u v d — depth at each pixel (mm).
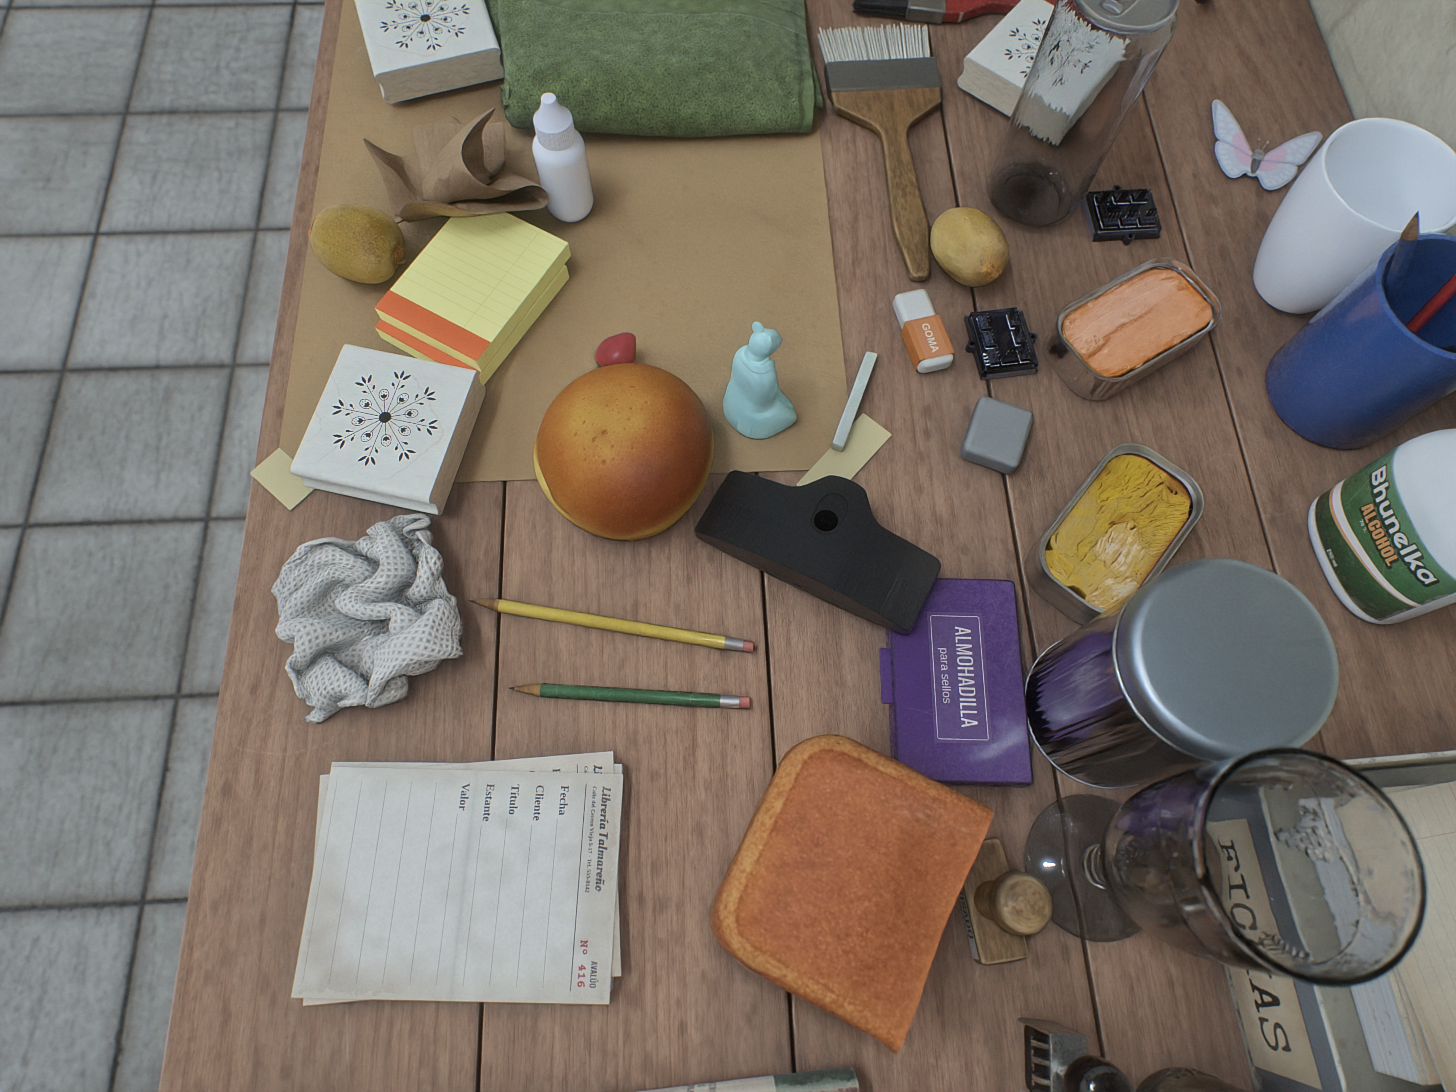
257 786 473
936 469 547
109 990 1172
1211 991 448
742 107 617
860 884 365
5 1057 1143
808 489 508
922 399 564
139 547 1388
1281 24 686
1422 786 449
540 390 559
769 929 360
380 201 607
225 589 1367
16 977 1175
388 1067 429
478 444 545
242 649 499
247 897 454
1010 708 479
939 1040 438
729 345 573
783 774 388
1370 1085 433
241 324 1533
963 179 626
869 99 638
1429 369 471
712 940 451
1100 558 501
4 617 1344
